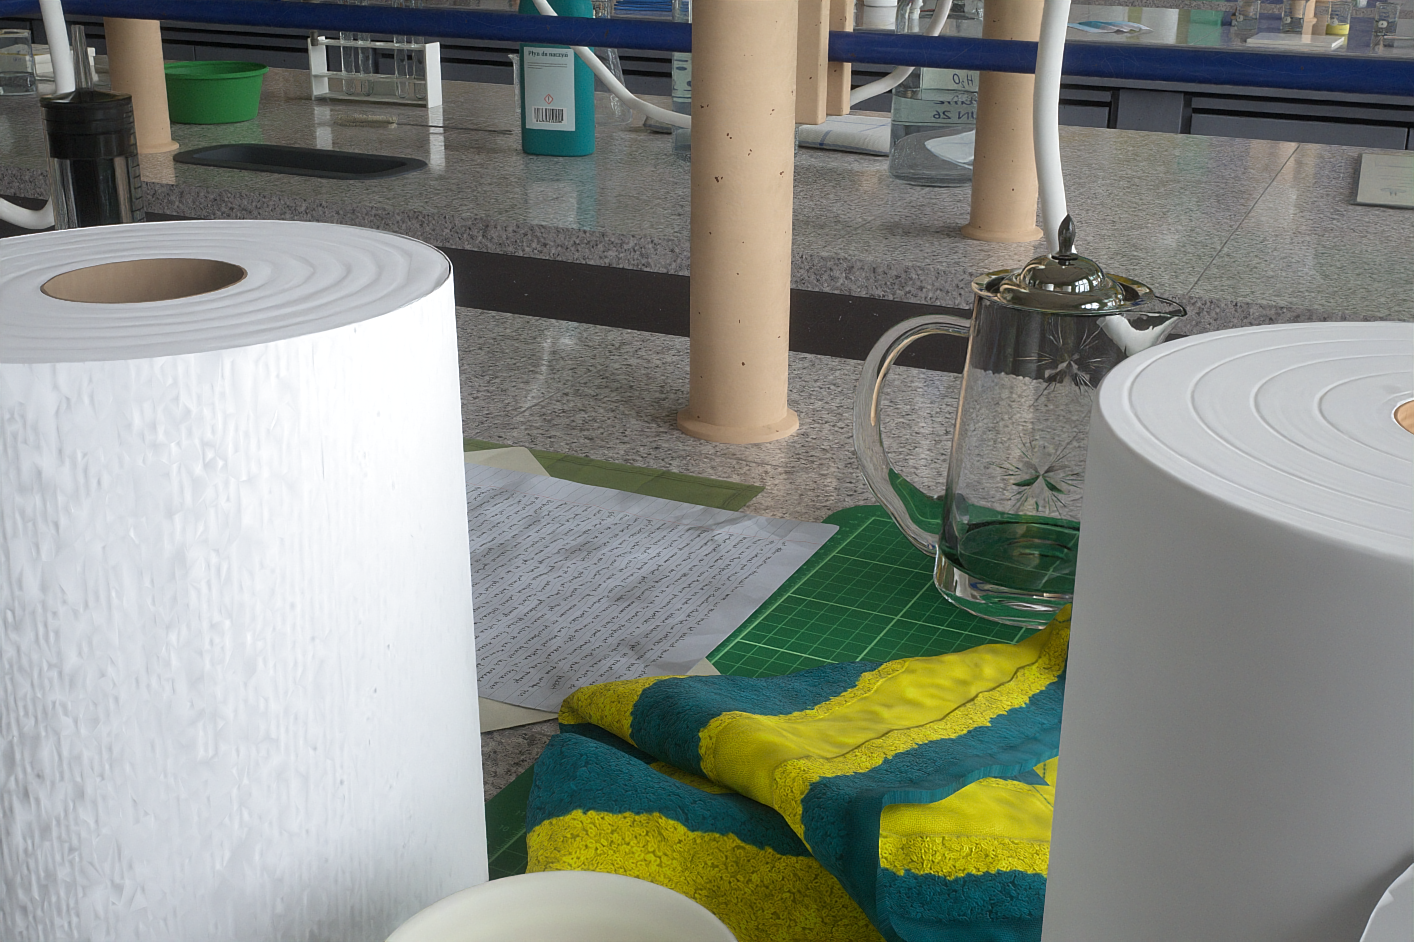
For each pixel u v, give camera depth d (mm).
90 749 357
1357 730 246
